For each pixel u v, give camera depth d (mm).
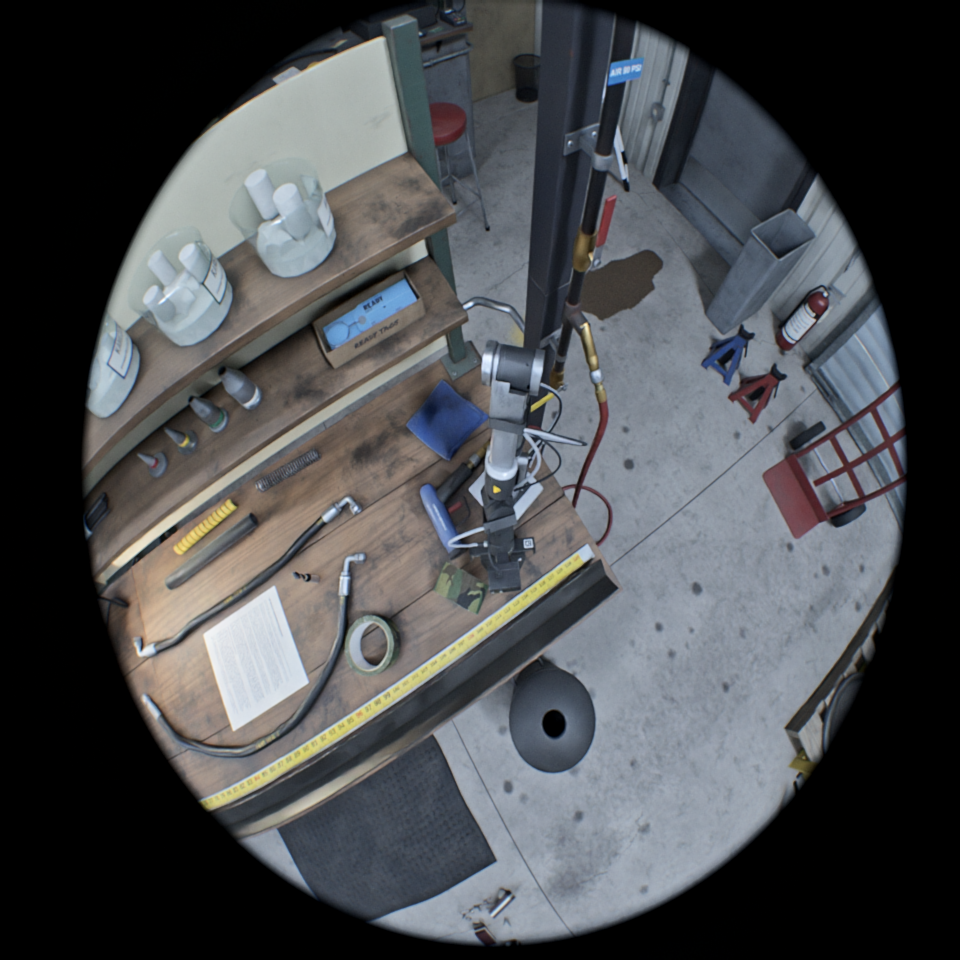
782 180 1834
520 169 2608
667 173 2409
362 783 1489
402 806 1460
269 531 929
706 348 2096
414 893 1340
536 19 2512
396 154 551
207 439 635
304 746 770
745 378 1999
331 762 746
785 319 2011
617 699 1575
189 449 621
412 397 1031
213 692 809
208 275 415
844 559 1701
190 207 425
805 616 1633
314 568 898
